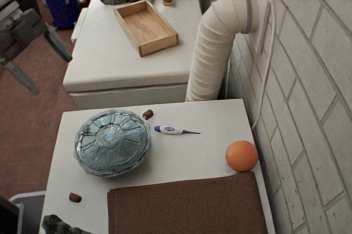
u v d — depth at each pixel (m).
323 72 0.365
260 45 0.624
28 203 1.236
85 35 1.037
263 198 0.605
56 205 0.615
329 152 0.365
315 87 0.395
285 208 0.549
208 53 0.679
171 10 1.114
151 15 1.075
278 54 0.534
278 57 0.536
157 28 1.012
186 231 0.551
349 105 0.308
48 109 1.941
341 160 0.333
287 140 0.527
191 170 0.660
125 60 0.923
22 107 1.972
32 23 0.430
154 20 1.049
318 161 0.400
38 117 1.899
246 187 0.589
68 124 0.764
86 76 0.885
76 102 0.956
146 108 0.786
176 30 1.018
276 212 0.606
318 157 0.400
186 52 0.932
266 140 0.662
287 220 0.537
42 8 2.960
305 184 0.450
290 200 0.520
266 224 0.567
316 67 0.385
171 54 0.929
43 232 0.573
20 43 0.416
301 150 0.463
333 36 0.326
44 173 1.615
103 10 1.152
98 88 0.905
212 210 0.575
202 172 0.655
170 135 0.725
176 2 1.156
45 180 1.584
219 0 0.612
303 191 0.459
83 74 0.892
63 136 0.739
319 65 0.375
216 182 0.612
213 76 0.740
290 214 0.521
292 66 0.473
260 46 0.627
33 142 1.764
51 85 2.099
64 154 0.703
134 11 1.094
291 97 0.492
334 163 0.352
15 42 0.417
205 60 0.701
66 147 0.716
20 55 2.397
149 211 0.580
